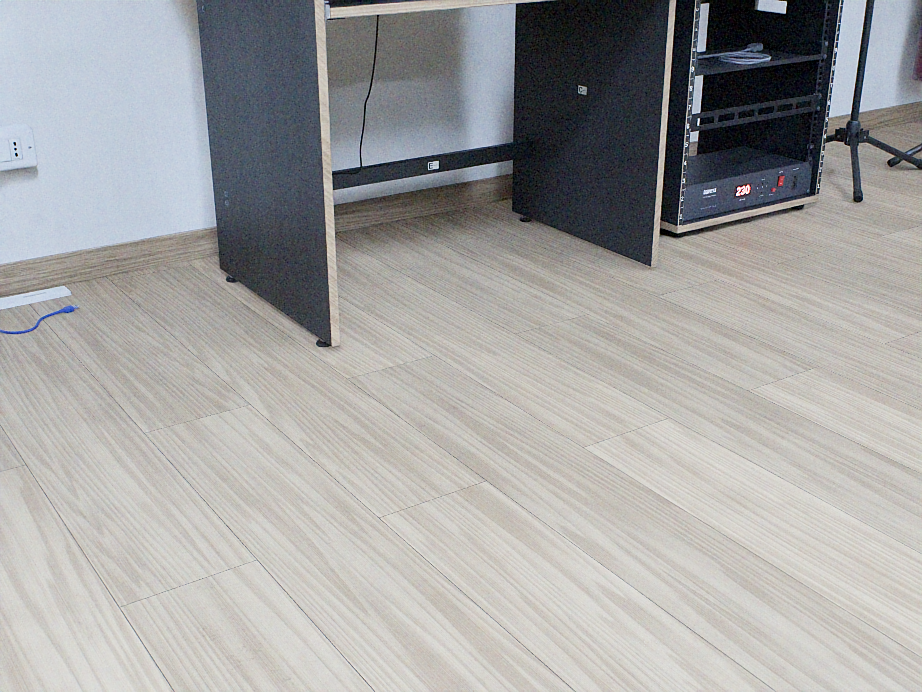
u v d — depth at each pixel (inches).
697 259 105.87
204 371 82.78
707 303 95.46
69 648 53.85
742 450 71.85
